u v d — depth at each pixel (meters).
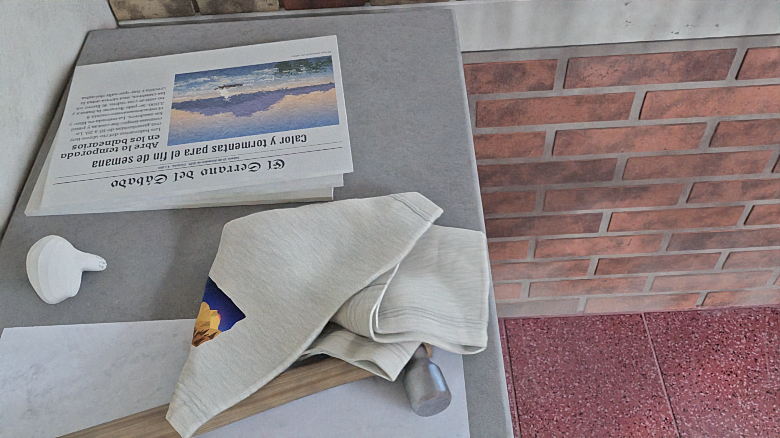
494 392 0.527
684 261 1.402
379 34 0.818
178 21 0.946
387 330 0.517
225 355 0.531
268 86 0.740
